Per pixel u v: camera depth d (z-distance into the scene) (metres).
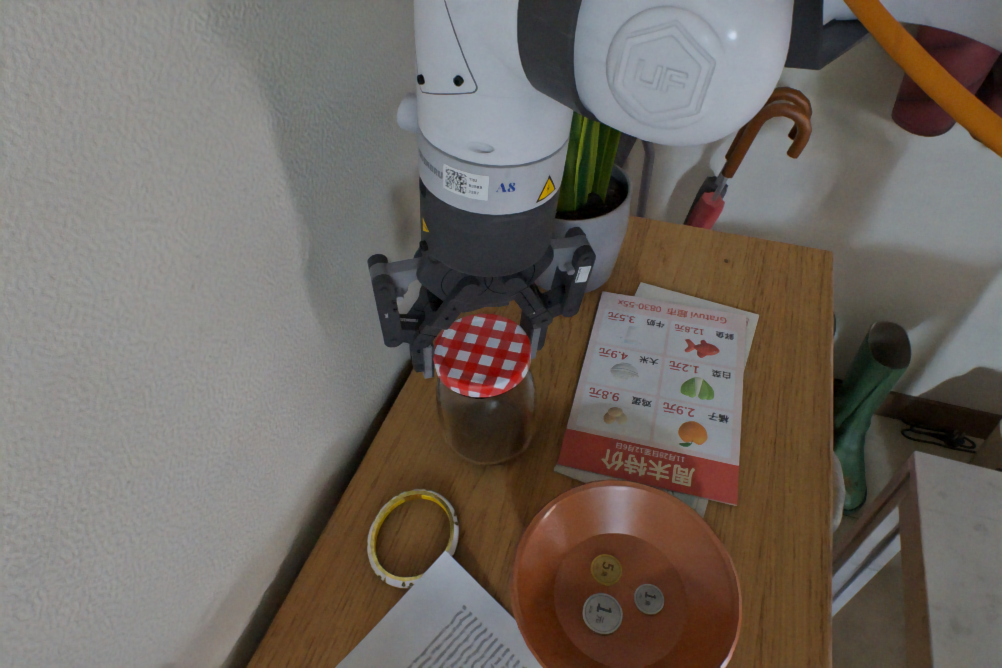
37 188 0.221
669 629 0.395
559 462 0.479
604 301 0.590
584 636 0.394
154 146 0.263
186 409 0.315
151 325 0.283
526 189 0.303
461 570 0.421
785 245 0.638
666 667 0.374
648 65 0.212
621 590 0.412
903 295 1.407
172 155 0.273
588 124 0.486
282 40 0.323
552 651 0.373
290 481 0.426
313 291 0.402
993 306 1.354
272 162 0.337
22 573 0.248
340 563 0.436
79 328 0.248
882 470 1.566
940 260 1.319
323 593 0.422
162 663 0.341
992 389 1.509
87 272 0.246
